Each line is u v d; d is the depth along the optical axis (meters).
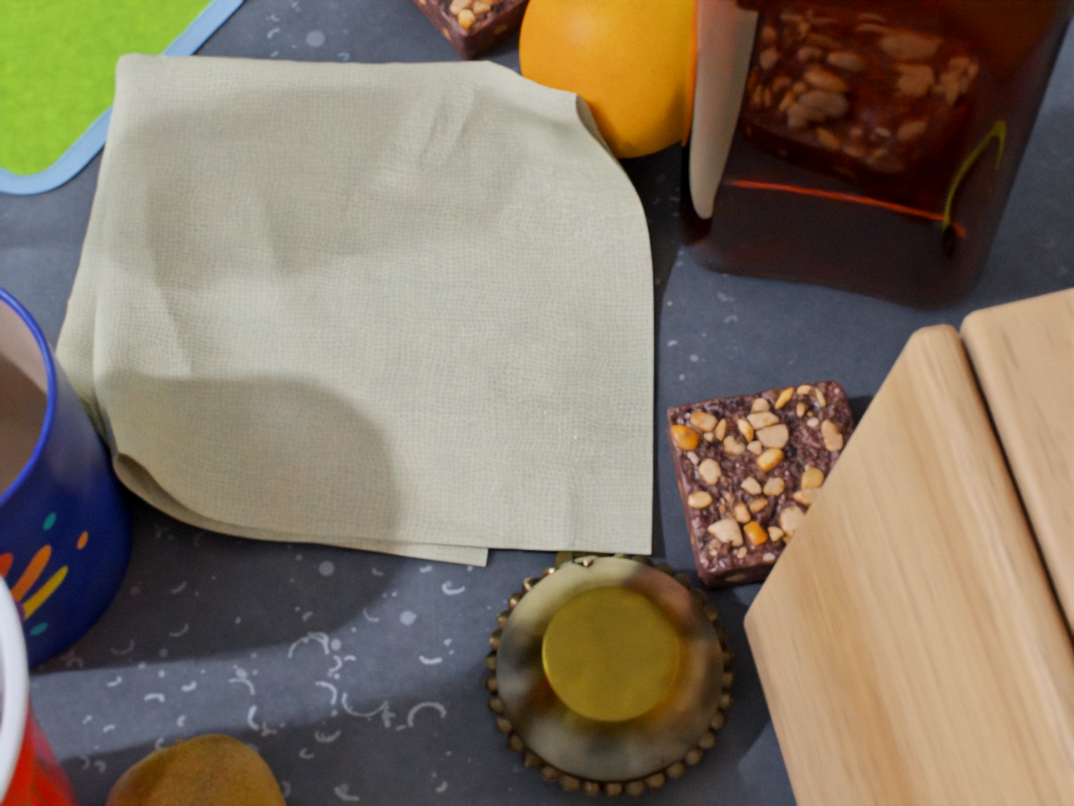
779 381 0.661
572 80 0.648
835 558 0.527
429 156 0.689
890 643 0.500
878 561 0.499
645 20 0.639
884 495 0.489
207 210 0.684
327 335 0.667
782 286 0.674
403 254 0.677
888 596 0.497
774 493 0.629
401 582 0.639
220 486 0.644
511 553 0.641
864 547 0.506
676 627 0.595
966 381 0.454
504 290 0.671
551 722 0.593
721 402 0.643
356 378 0.660
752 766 0.613
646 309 0.669
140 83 0.698
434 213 0.683
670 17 0.641
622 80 0.644
